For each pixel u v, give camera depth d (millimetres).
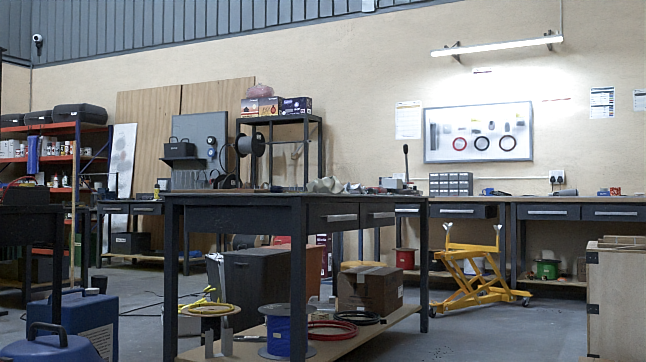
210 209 2392
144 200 7080
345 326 3036
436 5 5979
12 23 8772
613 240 2992
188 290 5274
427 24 6018
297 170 6712
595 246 2935
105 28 8323
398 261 5488
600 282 2760
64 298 2485
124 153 7867
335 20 6528
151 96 7780
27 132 8751
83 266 4816
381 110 6235
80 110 7603
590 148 5251
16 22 8832
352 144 6387
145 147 7746
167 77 7712
